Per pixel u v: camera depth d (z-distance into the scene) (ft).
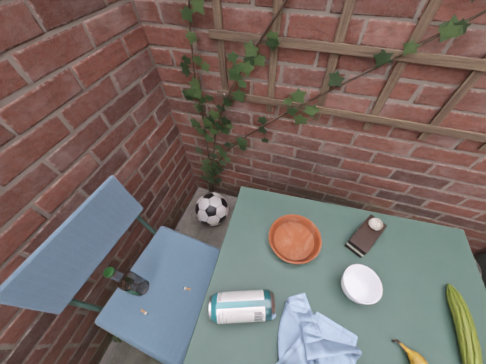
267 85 2.724
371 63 2.198
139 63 2.720
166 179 3.956
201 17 2.353
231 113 3.251
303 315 1.689
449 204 3.322
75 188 2.307
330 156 3.309
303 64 2.411
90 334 3.054
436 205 3.408
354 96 2.508
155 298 2.534
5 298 1.640
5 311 1.958
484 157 2.590
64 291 2.042
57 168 2.088
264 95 2.845
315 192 4.102
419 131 2.582
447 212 3.451
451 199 3.222
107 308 2.478
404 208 3.686
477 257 3.894
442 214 3.532
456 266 1.911
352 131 2.868
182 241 2.949
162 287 2.604
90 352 3.145
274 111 2.999
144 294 2.561
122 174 2.898
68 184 2.224
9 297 1.661
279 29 2.173
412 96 2.320
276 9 2.053
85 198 2.451
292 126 3.094
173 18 2.451
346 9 1.898
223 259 1.971
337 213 2.242
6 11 1.505
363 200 3.852
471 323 1.553
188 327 2.360
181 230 4.692
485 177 2.779
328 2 1.940
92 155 2.416
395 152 2.905
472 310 1.709
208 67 2.658
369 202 3.844
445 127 2.402
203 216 4.267
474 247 3.919
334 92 2.544
